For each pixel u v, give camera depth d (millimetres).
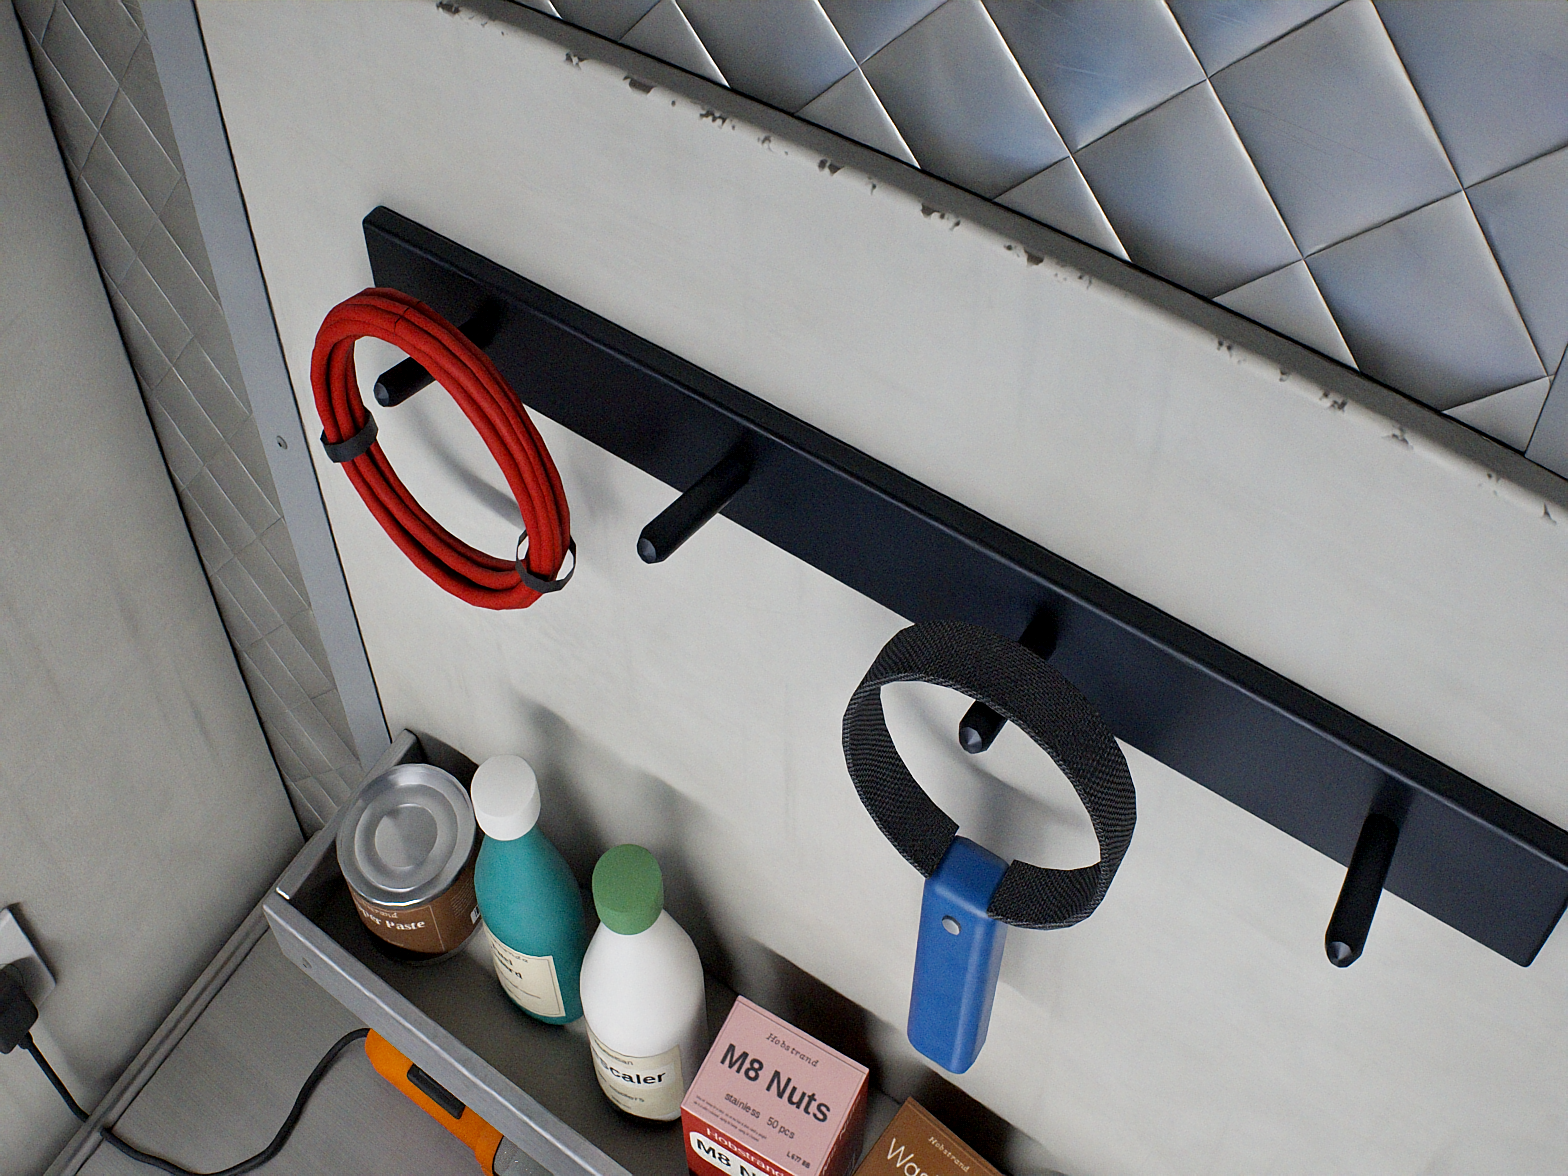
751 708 662
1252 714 466
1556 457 380
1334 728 453
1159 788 533
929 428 497
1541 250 353
